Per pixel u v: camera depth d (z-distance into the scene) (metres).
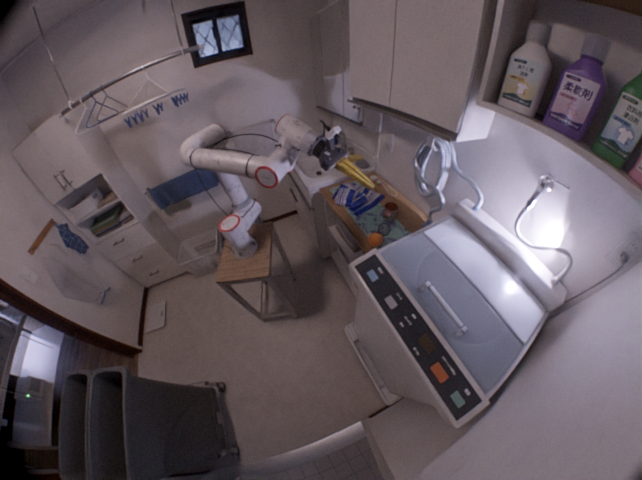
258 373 1.113
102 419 0.257
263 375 1.106
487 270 0.527
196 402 0.687
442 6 0.284
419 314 0.461
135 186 1.120
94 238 0.944
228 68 0.995
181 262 1.490
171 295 1.504
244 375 1.094
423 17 0.347
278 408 0.954
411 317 0.463
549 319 0.472
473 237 0.627
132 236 1.119
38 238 0.427
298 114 1.494
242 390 1.017
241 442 0.762
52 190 0.523
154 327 1.235
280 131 0.528
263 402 0.974
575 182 0.323
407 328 0.449
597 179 0.258
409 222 1.000
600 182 0.252
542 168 0.411
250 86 1.160
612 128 0.143
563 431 0.103
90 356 0.886
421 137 0.858
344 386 1.066
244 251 0.919
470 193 0.725
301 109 1.474
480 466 0.164
